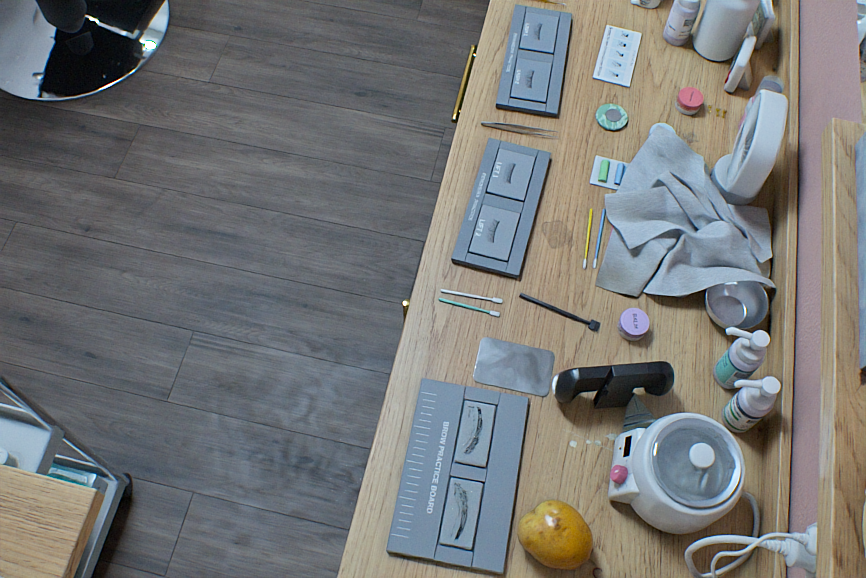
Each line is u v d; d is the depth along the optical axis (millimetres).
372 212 2131
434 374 1079
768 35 1348
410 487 1001
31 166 2173
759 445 1045
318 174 2181
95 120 2246
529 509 1002
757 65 1338
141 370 1919
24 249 2058
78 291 2008
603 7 1387
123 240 2076
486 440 1027
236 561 1729
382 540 981
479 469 1013
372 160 2205
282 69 2342
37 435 1408
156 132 2232
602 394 1037
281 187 2159
